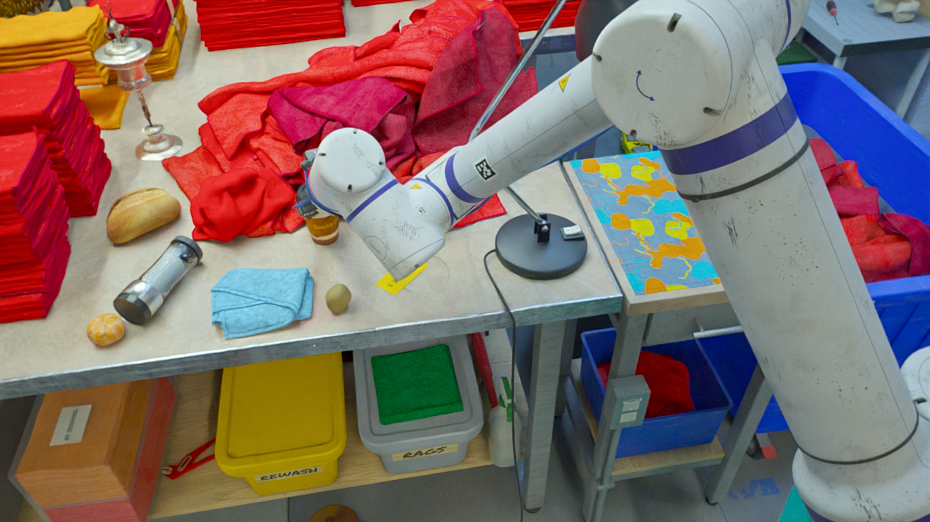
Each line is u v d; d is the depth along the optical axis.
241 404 1.730
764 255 0.623
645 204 1.477
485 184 1.040
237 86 1.635
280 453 1.618
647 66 0.570
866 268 1.677
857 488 0.703
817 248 0.618
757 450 2.001
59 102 1.381
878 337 0.659
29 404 1.847
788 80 2.232
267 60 1.990
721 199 0.615
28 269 1.258
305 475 1.724
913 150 1.919
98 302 1.305
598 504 1.795
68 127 1.425
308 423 1.685
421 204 1.066
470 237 1.415
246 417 1.701
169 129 1.736
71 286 1.337
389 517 1.953
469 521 1.939
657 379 1.757
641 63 0.572
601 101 0.617
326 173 1.013
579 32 1.078
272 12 1.997
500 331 2.150
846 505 0.708
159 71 1.894
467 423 1.665
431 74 1.445
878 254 1.680
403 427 1.670
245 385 1.772
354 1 2.221
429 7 1.842
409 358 1.804
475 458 1.833
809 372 0.662
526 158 0.957
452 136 1.503
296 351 1.242
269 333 1.239
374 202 1.035
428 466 1.799
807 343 0.648
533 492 1.869
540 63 3.852
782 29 0.613
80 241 1.433
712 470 2.035
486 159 1.003
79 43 1.603
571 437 2.126
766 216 0.608
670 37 0.544
